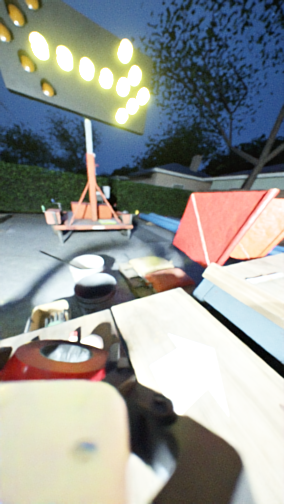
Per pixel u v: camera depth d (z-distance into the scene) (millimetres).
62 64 1220
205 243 637
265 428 171
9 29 1035
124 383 55
